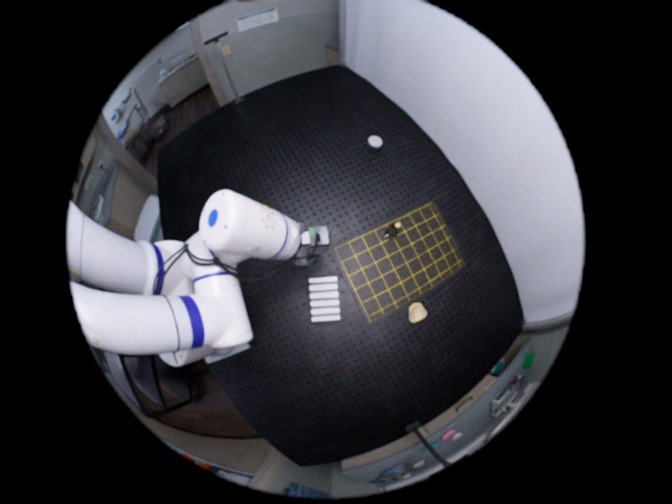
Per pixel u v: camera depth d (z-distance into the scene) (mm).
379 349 644
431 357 625
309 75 1009
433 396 575
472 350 615
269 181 809
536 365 399
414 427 518
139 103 1638
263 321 676
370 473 438
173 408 793
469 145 662
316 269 719
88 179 575
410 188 793
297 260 514
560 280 306
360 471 458
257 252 366
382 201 777
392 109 913
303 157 834
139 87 1210
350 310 682
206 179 826
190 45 1288
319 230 482
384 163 821
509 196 576
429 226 747
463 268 702
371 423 559
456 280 694
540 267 477
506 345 596
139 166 1329
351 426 558
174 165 865
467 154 704
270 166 827
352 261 721
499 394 498
